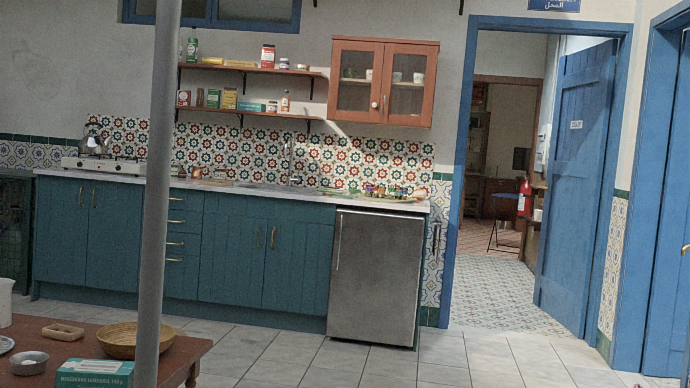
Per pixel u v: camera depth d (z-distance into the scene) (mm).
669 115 3647
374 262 3767
